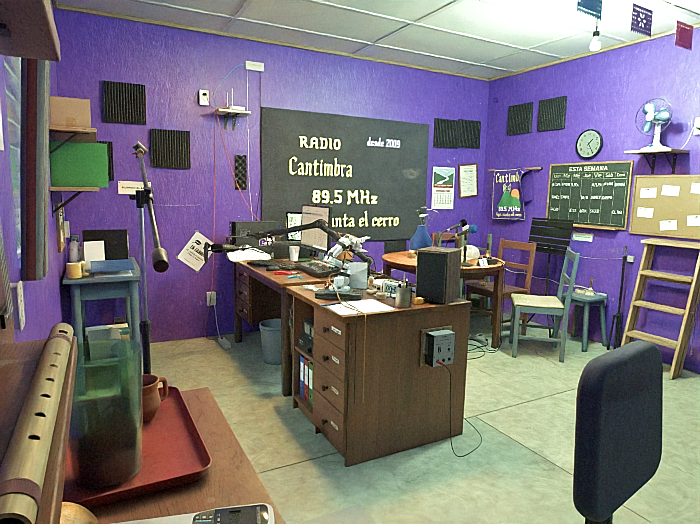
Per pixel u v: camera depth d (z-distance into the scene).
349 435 2.249
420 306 2.359
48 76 1.551
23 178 1.435
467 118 5.256
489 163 5.392
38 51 0.428
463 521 1.905
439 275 2.387
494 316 4.046
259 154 4.221
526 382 3.345
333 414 2.317
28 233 1.458
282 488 2.094
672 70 3.633
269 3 3.302
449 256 2.383
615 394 1.021
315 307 2.399
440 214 5.261
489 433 2.618
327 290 2.505
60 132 2.581
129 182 3.760
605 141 4.149
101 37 3.535
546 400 3.055
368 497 2.045
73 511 0.584
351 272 2.711
